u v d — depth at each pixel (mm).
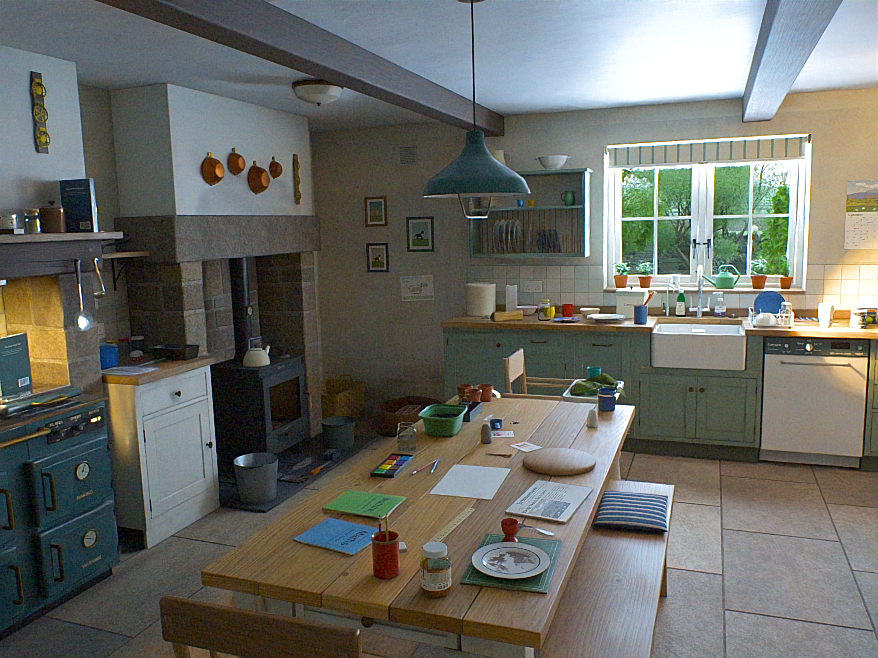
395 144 5914
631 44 3378
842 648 2660
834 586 3111
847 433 4457
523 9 2779
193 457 3996
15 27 2802
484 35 3152
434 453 2750
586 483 2389
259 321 5503
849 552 3422
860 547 3470
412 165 5875
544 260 5602
